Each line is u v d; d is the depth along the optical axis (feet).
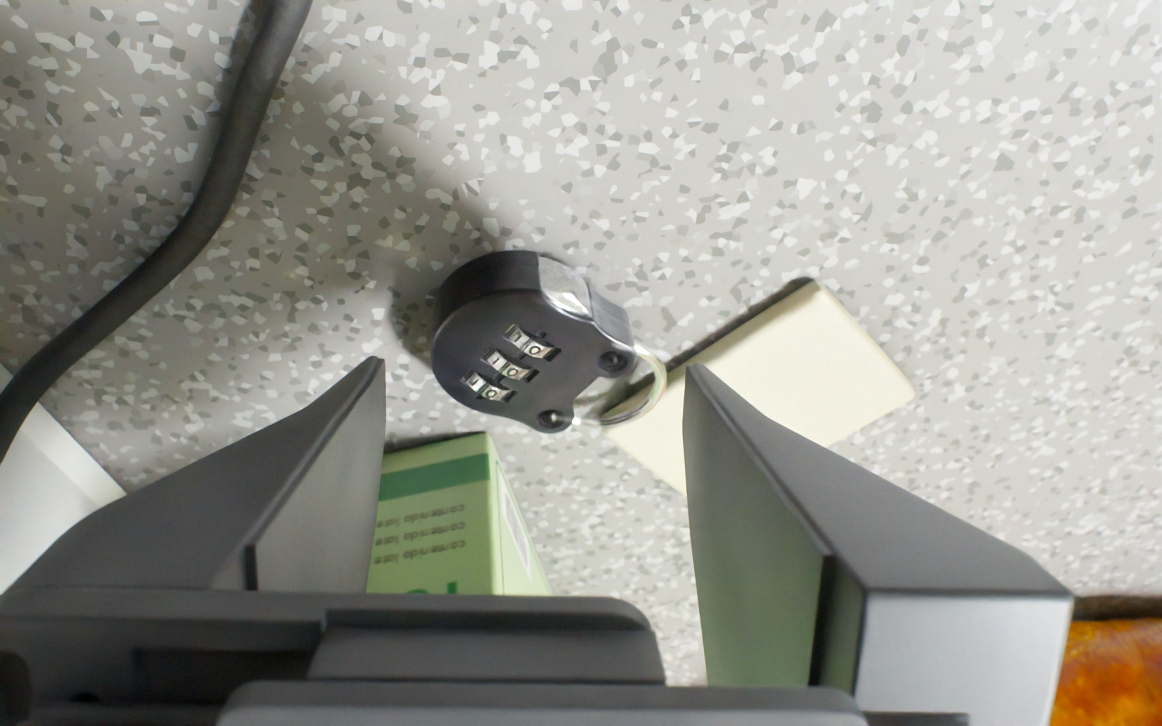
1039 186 0.647
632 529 0.868
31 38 0.523
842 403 0.748
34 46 0.526
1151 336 0.755
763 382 0.725
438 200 0.615
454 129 0.582
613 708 0.245
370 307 0.669
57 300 0.643
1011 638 0.310
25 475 0.686
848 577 0.318
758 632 0.403
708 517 0.485
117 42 0.528
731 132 0.599
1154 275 0.712
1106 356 0.767
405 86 0.560
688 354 0.726
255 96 0.535
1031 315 0.729
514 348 0.649
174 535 0.325
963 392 0.781
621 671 0.267
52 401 0.704
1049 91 0.599
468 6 0.531
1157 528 0.939
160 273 0.609
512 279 0.623
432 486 0.734
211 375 0.700
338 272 0.647
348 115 0.569
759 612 0.401
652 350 0.688
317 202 0.608
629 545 0.885
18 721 0.292
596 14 0.540
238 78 0.536
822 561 0.331
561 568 0.900
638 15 0.543
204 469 0.379
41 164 0.574
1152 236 0.686
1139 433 0.837
